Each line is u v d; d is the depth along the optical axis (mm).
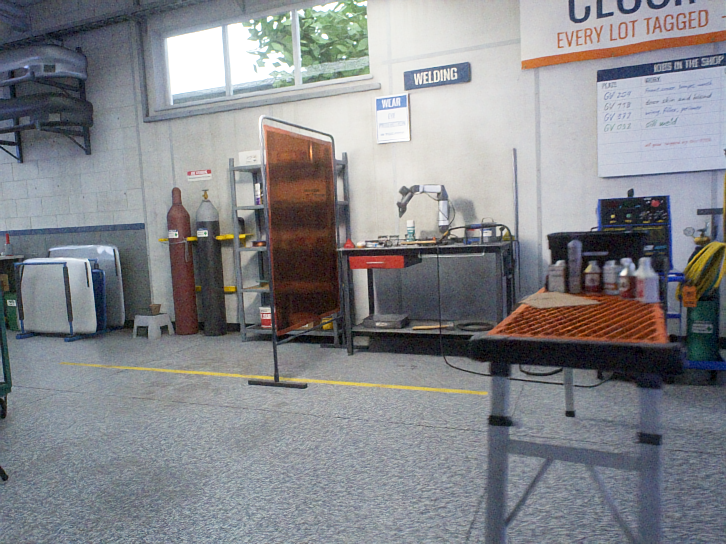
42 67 5608
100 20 5683
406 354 4382
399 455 2517
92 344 5389
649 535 1244
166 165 5795
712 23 3851
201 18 5460
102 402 3523
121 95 5919
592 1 4117
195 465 2517
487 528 1399
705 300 3254
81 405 3483
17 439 2950
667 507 1973
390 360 4220
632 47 4046
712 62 3881
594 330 1463
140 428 3024
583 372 3663
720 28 3833
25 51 5629
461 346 4560
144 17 5699
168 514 2095
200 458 2591
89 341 5547
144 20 5659
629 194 3709
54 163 6388
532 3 4272
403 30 4714
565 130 4324
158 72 5788
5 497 2296
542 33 4252
